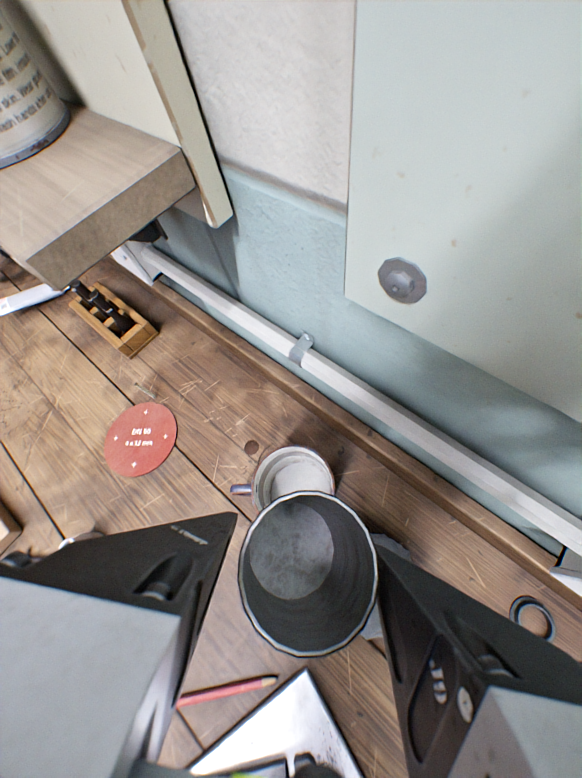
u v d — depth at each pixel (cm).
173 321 52.0
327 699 28.8
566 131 6.1
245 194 17.8
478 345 12.0
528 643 6.7
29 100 15.2
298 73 10.6
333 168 12.6
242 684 29.6
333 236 15.6
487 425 19.3
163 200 15.7
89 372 49.4
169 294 47.9
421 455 31.4
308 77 10.5
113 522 38.4
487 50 6.0
